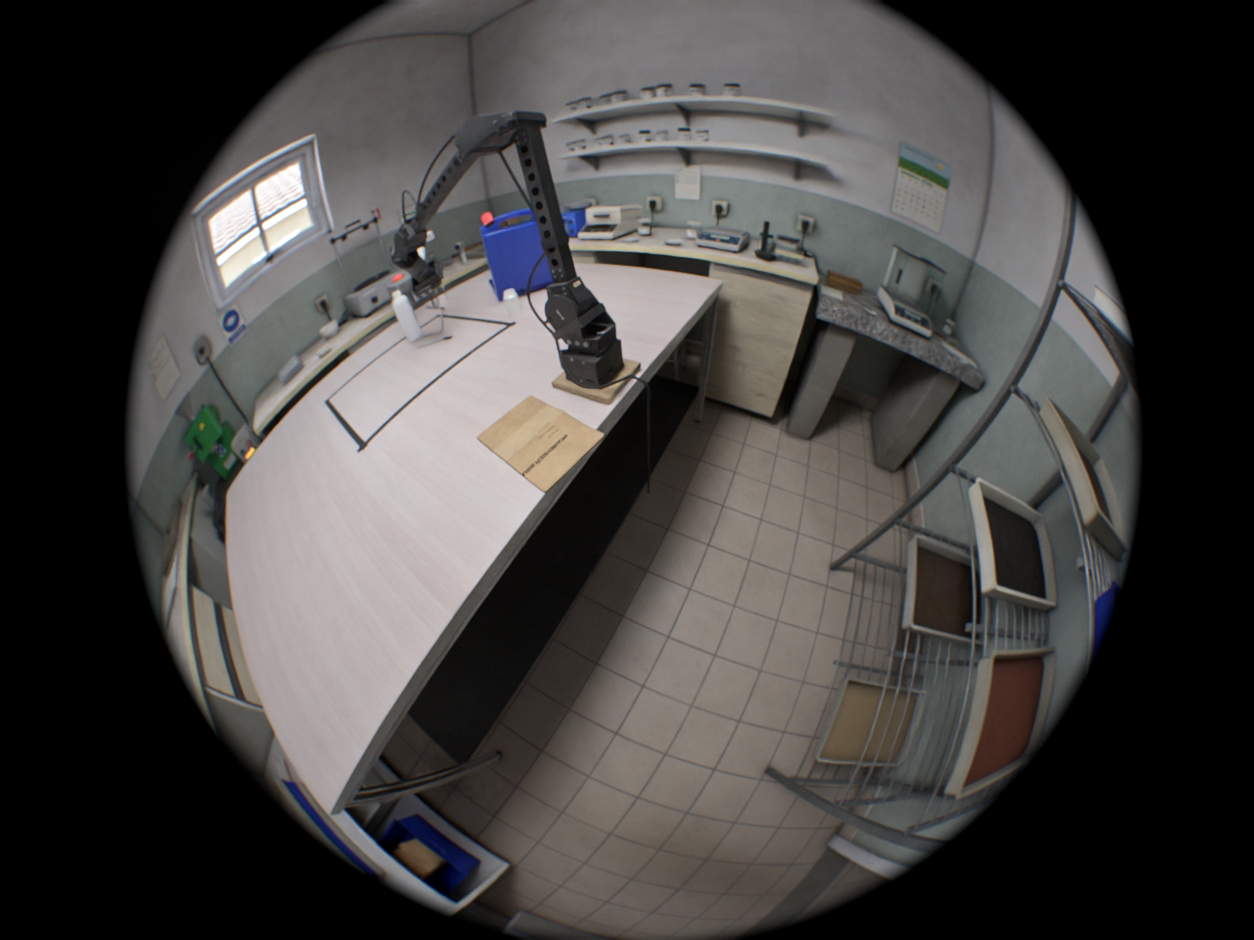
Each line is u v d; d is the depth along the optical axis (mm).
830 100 570
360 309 1079
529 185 356
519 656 732
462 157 327
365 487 463
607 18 466
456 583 353
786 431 1596
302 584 305
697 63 670
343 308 1210
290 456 534
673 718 751
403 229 477
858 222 1006
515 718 737
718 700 782
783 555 1136
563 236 431
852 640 843
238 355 606
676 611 1022
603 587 1097
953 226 666
